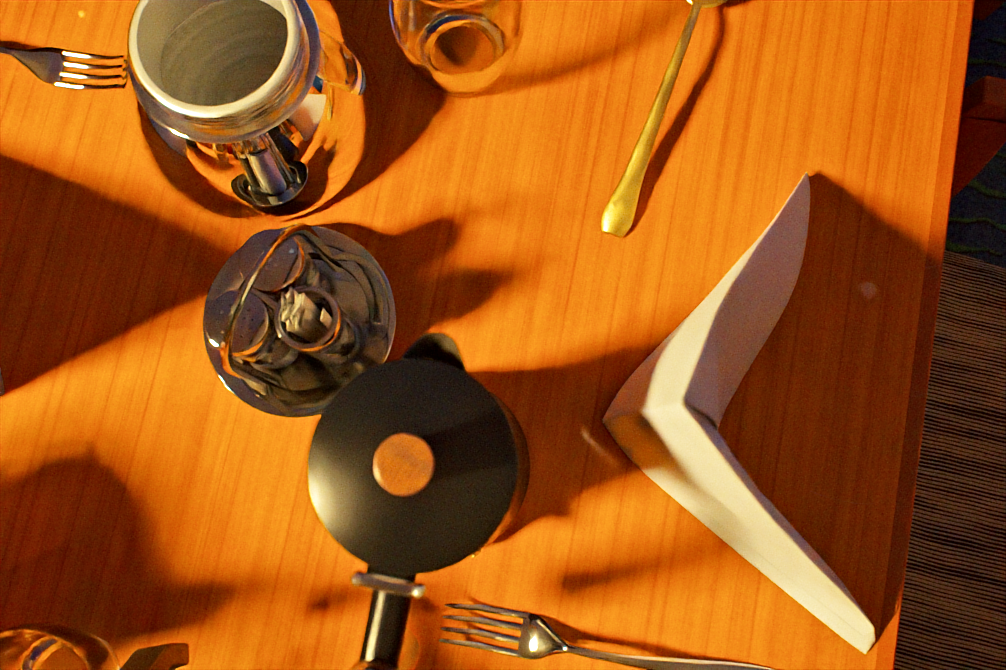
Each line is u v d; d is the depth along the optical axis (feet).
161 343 1.801
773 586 1.708
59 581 1.726
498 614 1.705
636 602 1.706
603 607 1.705
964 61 1.882
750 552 1.700
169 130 1.588
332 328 1.515
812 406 1.764
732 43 1.894
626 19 1.906
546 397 1.774
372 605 1.199
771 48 1.891
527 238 1.828
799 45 1.892
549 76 1.887
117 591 1.721
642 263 1.817
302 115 1.607
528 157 1.857
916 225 1.823
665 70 1.886
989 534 2.537
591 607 1.705
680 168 1.849
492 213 1.838
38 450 1.768
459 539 1.129
